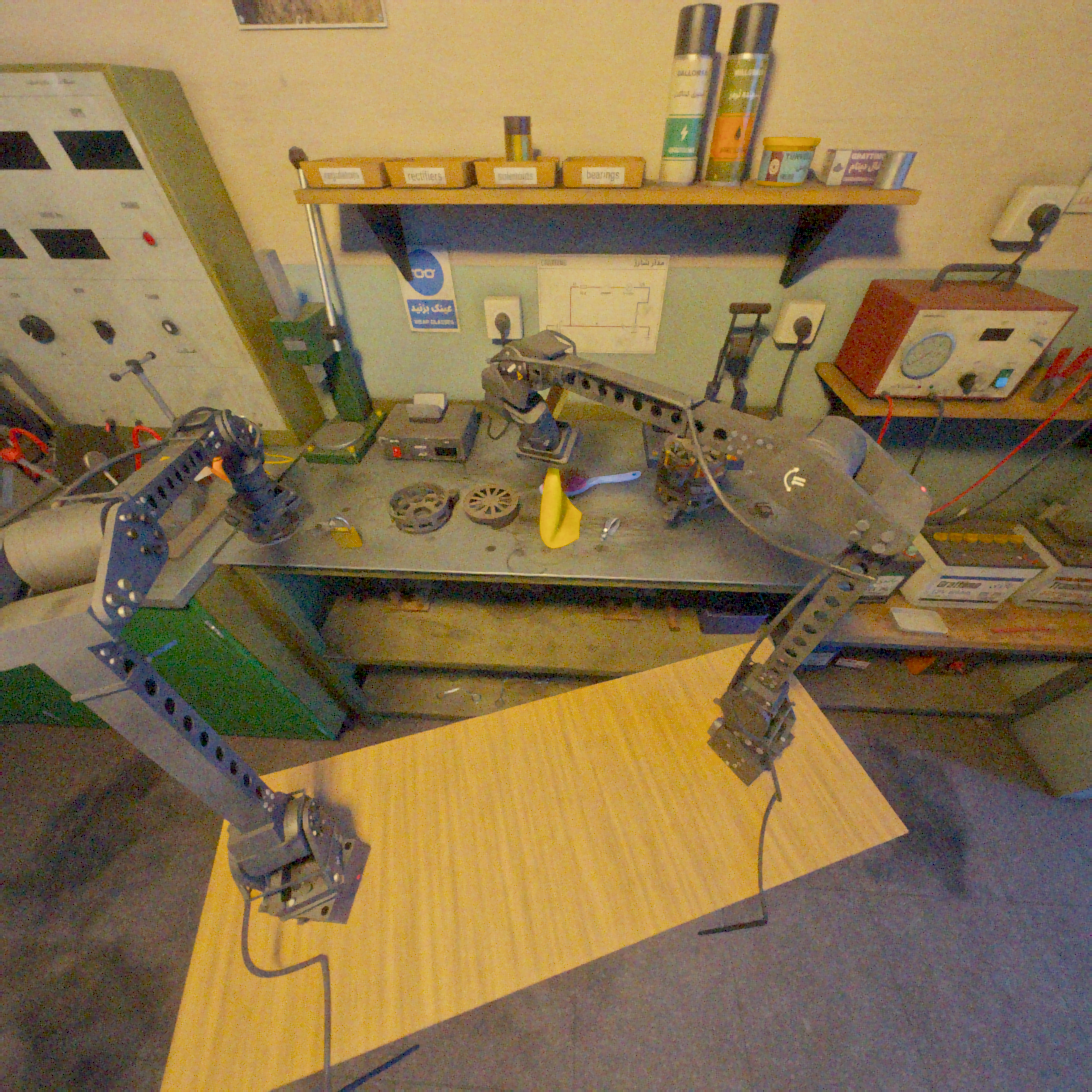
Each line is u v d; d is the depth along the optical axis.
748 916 1.127
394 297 1.027
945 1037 0.977
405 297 1.021
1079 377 1.006
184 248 0.838
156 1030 0.991
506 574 0.810
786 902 1.147
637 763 0.722
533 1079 0.937
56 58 0.774
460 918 0.582
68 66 0.668
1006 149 0.791
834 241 0.904
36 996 1.030
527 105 0.784
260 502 0.781
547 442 0.691
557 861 0.627
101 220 0.812
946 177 0.823
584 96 0.772
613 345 1.074
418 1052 0.965
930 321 0.806
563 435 0.730
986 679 1.469
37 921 1.127
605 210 0.887
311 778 0.708
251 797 0.458
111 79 0.676
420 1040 0.978
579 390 0.542
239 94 0.794
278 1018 0.518
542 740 0.749
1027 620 1.123
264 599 0.941
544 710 0.787
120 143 0.730
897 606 1.157
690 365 1.105
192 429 0.627
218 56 0.761
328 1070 0.488
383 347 1.115
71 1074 0.945
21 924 1.123
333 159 0.821
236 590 0.946
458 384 1.176
